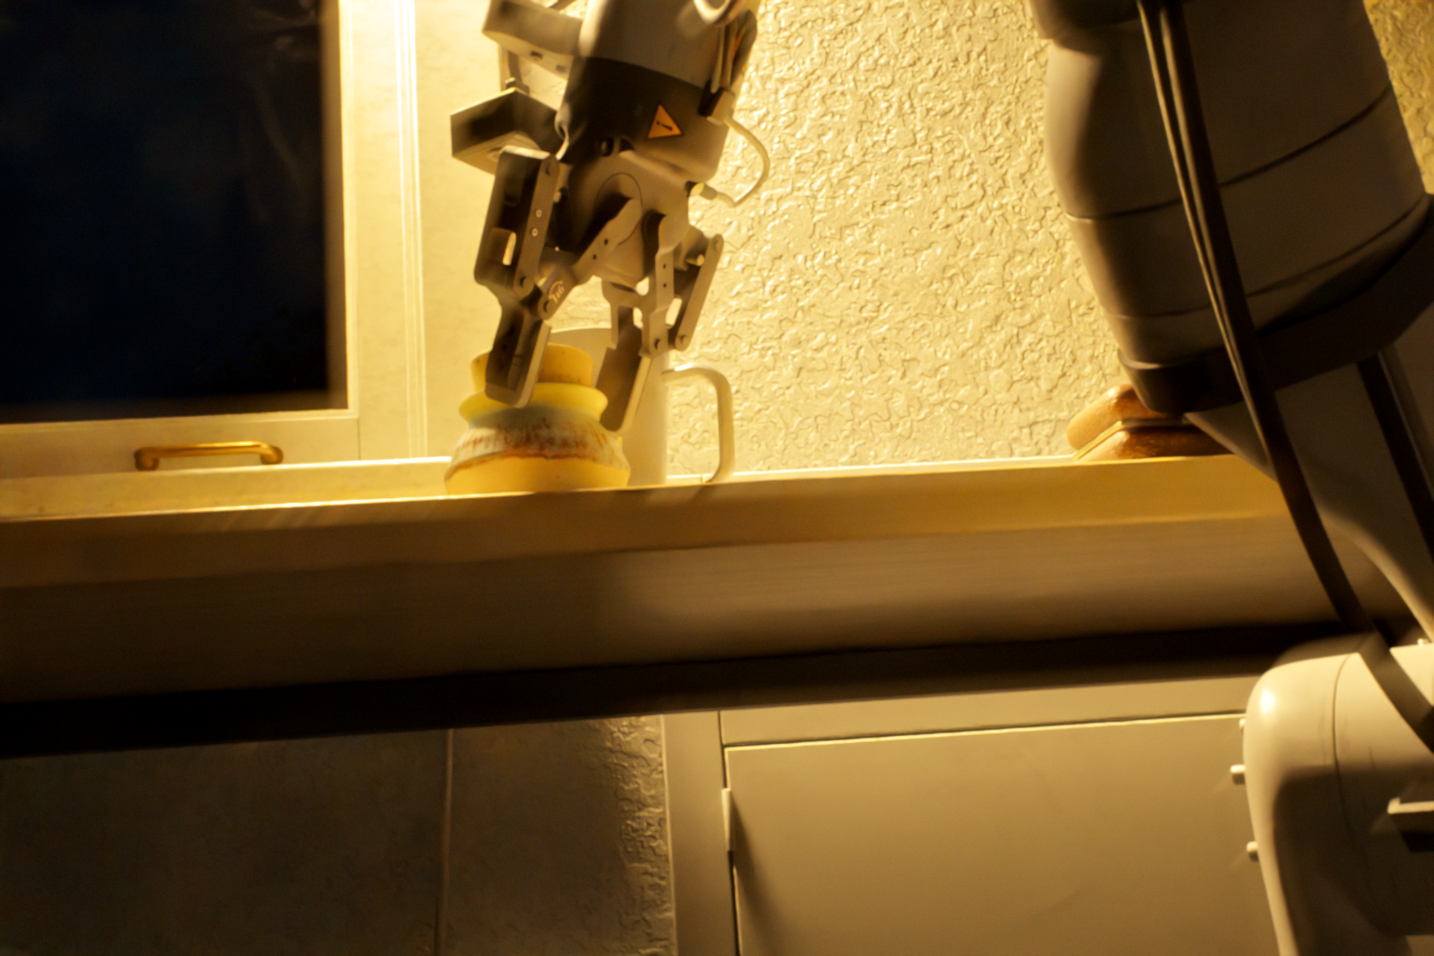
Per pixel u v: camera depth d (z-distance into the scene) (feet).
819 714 3.543
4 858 3.408
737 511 2.114
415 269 3.793
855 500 2.129
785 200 3.903
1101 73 1.362
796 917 3.432
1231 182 1.337
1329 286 1.355
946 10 4.061
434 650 2.801
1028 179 3.963
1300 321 1.352
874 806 3.501
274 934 3.407
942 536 2.141
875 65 4.010
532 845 3.489
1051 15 1.390
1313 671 1.708
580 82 2.222
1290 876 1.619
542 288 2.183
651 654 3.049
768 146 3.935
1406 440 1.354
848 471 3.685
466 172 3.802
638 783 3.537
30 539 2.040
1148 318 1.435
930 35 4.041
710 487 2.119
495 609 2.442
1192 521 2.164
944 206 3.929
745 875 3.445
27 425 3.884
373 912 3.432
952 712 3.565
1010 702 3.580
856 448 3.762
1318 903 1.615
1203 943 3.479
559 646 2.863
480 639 2.718
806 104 3.970
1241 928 3.493
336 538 2.067
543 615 2.527
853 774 3.514
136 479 3.475
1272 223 1.339
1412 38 4.134
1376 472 1.411
